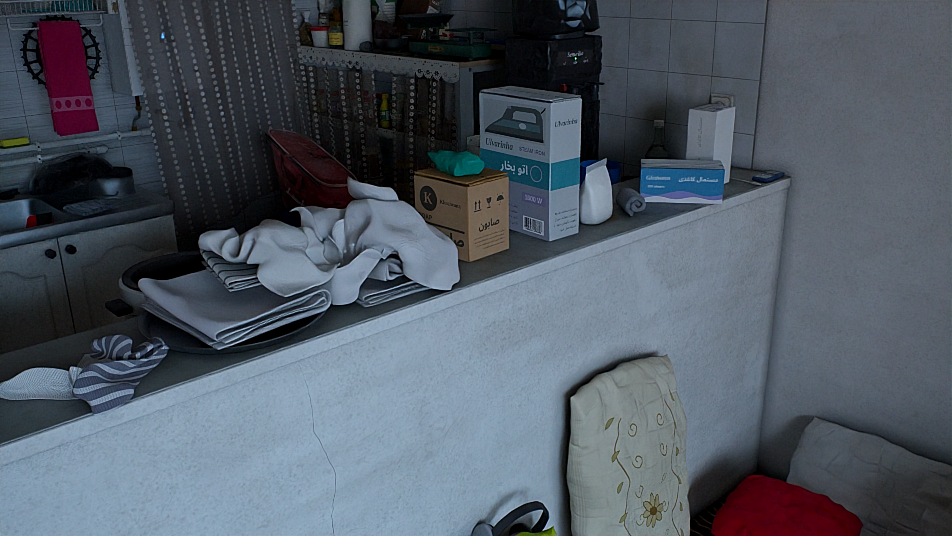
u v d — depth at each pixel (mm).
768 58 2510
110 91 3329
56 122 2946
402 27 3496
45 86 3147
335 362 1544
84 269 2892
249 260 1518
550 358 1973
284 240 1536
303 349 1478
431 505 1815
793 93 2479
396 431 1691
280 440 1502
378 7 3637
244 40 3654
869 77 2308
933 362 2366
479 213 1838
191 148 3327
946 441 2392
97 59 3248
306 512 1582
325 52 3567
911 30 2201
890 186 2337
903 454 2427
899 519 2371
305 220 1706
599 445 2010
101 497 1297
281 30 3761
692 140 2406
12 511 1210
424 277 1650
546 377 1980
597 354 2097
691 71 2704
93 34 3237
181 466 1379
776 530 2206
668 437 2125
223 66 3389
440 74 3054
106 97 3324
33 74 3111
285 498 1541
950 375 2340
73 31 2912
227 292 1587
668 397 2135
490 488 1938
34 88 3143
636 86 2875
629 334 2172
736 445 2749
